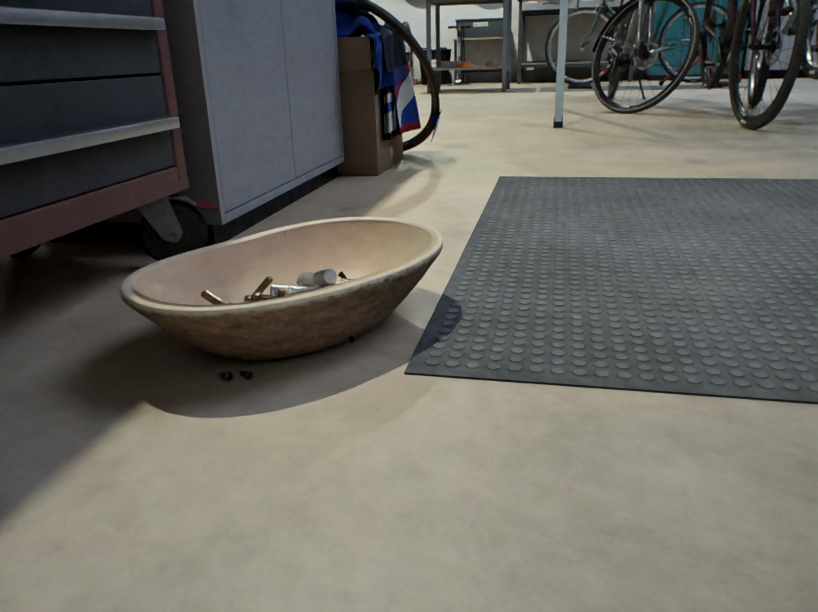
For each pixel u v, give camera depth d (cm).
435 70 628.3
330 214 166.3
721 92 532.7
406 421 72.1
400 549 53.6
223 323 75.4
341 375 82.8
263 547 54.2
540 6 716.3
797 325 92.6
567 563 51.6
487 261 124.3
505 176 207.4
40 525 57.6
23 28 86.6
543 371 81.7
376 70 208.0
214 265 99.0
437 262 126.0
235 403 76.9
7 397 79.9
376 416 73.3
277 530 56.1
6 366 88.1
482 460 64.8
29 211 89.2
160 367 86.5
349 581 50.5
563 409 73.5
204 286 96.7
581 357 85.0
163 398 78.5
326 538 55.0
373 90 207.2
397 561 52.3
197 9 124.0
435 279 116.6
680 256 124.2
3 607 49.0
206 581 50.9
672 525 55.3
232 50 138.2
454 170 222.1
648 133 300.0
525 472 62.8
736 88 319.9
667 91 368.0
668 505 57.7
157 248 125.8
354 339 93.2
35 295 114.7
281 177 166.1
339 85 205.9
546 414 72.6
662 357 84.1
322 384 80.7
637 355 85.1
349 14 204.1
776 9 284.9
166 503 60.0
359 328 89.8
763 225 143.4
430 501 59.2
